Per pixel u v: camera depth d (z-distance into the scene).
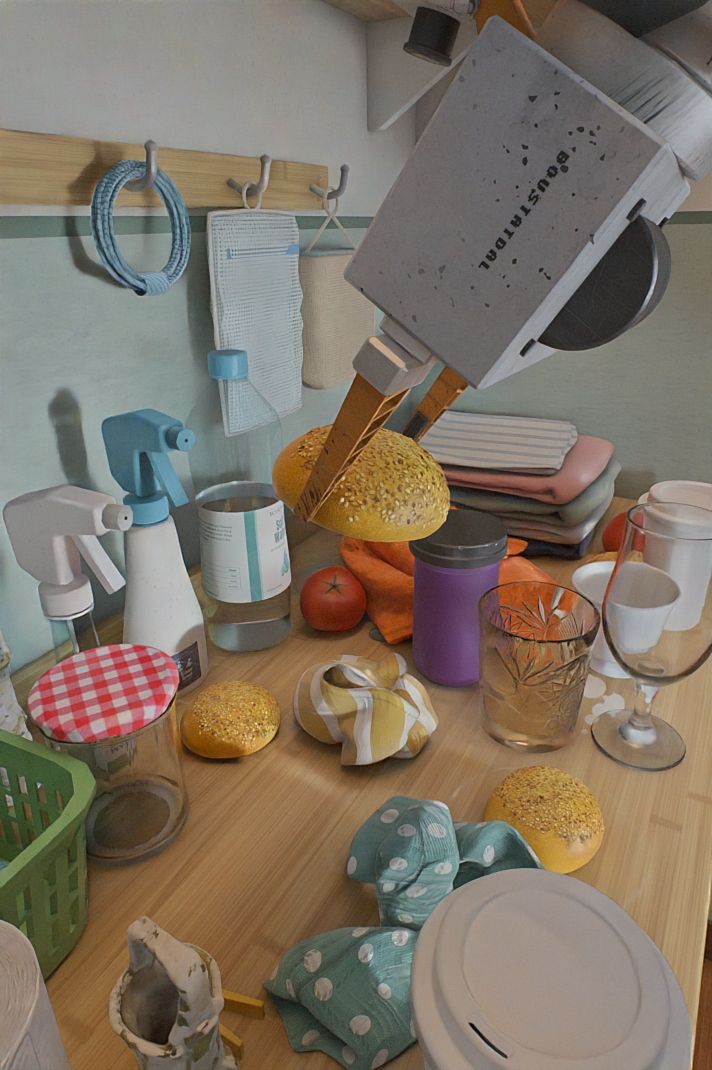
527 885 0.263
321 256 0.713
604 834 0.449
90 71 0.510
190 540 0.705
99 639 0.598
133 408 0.606
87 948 0.382
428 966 0.246
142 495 0.517
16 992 0.218
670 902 0.404
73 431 0.556
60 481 0.554
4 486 0.512
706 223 0.834
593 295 0.205
